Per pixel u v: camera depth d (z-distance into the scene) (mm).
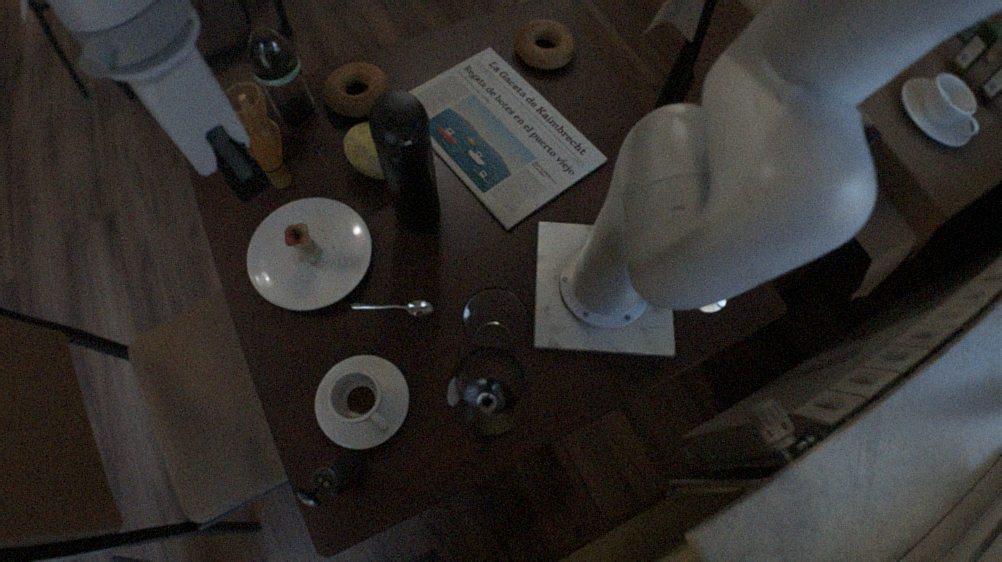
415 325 655
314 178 730
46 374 680
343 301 663
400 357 639
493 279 683
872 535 423
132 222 1513
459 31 848
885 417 464
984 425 463
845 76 255
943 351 496
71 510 594
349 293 667
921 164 792
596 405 627
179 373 901
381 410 605
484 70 809
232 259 678
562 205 730
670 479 1307
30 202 1527
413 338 649
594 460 1318
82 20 244
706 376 1413
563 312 657
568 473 1304
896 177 811
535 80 814
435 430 608
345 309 659
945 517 429
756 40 284
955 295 828
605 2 1951
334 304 661
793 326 1479
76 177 1566
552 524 1257
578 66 830
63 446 641
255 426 875
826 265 1084
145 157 1603
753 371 1424
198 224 1519
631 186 403
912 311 969
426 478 588
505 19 864
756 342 1456
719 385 1405
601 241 512
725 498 945
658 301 393
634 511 1224
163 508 1220
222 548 1195
